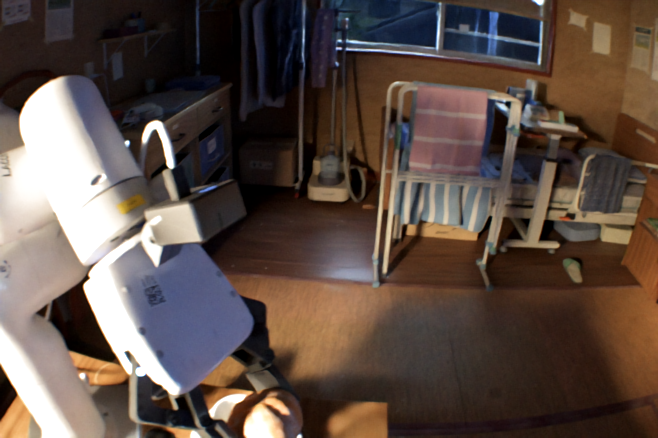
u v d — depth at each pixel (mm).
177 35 2736
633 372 1383
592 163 2102
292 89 3014
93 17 1682
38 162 246
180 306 267
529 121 2098
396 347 1655
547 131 1961
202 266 299
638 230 2029
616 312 1780
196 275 289
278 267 2159
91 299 249
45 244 353
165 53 2597
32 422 438
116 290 239
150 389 237
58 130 242
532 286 2027
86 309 1512
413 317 1829
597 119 2876
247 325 307
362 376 1509
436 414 1331
